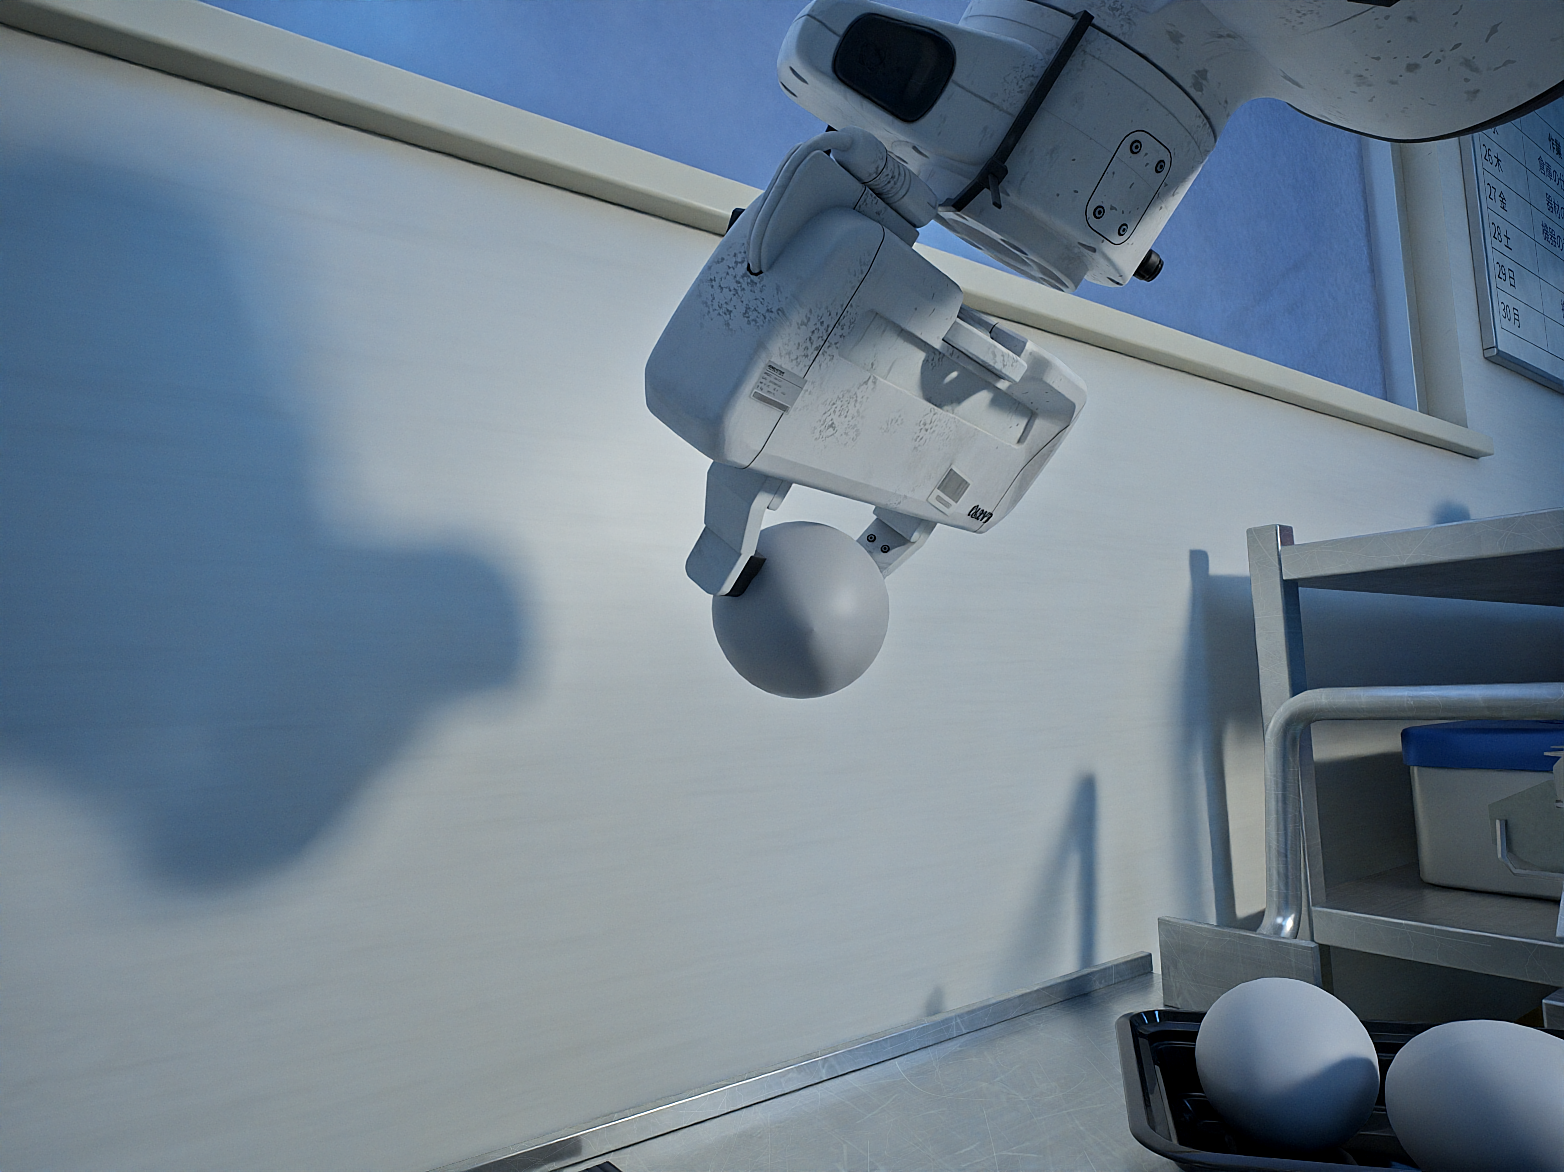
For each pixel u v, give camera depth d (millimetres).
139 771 406
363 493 470
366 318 480
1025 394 354
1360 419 1109
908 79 270
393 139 497
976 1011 539
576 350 546
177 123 440
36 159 407
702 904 556
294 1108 427
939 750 678
